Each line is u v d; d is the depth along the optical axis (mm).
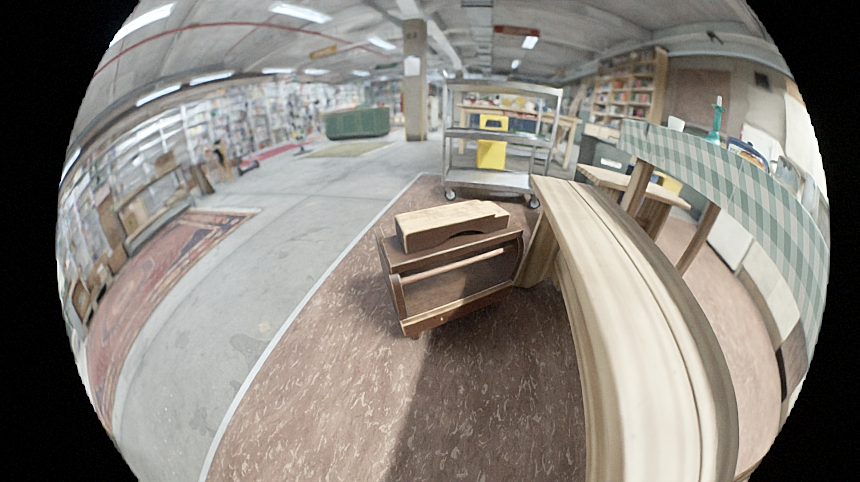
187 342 440
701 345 143
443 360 599
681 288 244
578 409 429
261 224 1284
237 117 3989
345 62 6846
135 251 820
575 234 391
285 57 4241
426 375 556
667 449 62
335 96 8502
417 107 3687
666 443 69
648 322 204
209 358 437
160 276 675
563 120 2374
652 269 294
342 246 1078
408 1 2146
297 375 502
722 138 915
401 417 447
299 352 570
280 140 6244
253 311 673
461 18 3494
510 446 375
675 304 218
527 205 1544
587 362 381
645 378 143
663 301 229
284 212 1436
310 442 342
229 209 1557
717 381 83
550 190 599
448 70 8099
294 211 1445
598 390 303
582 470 271
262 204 1602
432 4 2374
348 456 336
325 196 1671
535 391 500
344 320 702
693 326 174
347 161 2749
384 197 1619
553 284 865
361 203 1530
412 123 3904
